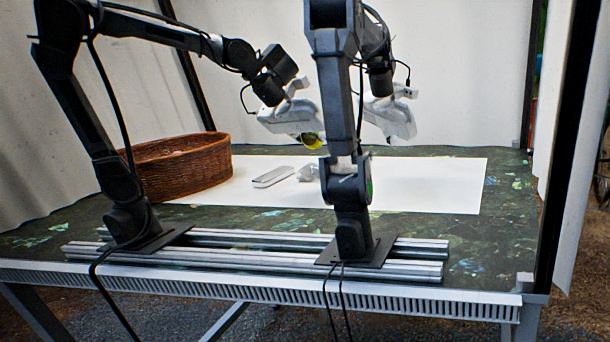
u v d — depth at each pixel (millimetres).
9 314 2172
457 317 673
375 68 882
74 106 651
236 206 1037
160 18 670
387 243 750
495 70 1304
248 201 1060
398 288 686
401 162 1309
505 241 812
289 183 1172
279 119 902
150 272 768
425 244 752
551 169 524
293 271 733
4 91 937
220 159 1281
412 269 681
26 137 988
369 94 977
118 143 1220
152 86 1343
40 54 597
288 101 919
